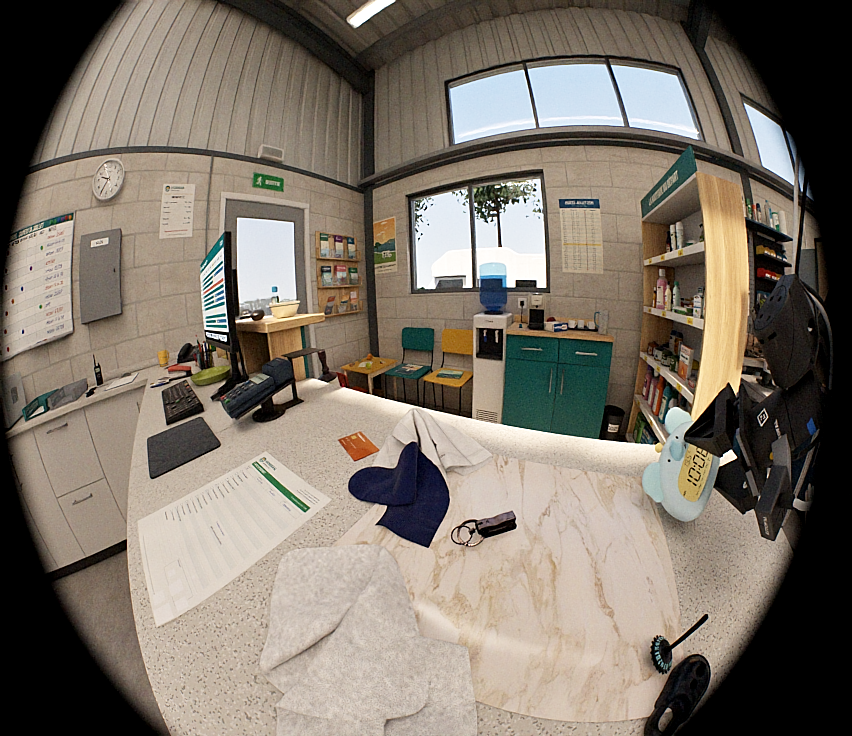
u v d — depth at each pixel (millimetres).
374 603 153
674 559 118
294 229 2194
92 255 541
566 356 1625
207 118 1158
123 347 890
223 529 223
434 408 2826
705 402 592
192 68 813
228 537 214
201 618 105
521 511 272
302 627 128
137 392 793
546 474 329
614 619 105
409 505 303
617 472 289
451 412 2703
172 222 1138
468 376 2328
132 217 820
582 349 1549
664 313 1018
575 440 398
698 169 876
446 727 64
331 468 384
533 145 1790
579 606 135
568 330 1699
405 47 2157
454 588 188
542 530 236
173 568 136
